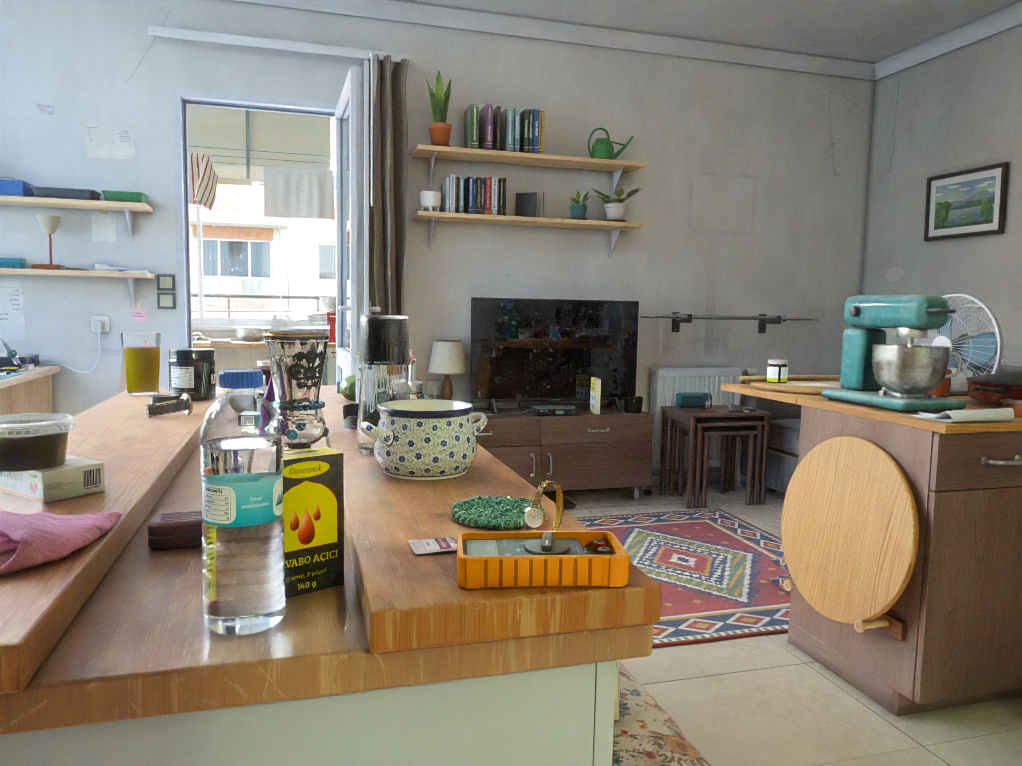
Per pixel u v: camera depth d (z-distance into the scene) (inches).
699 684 84.28
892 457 77.93
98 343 143.76
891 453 78.57
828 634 88.22
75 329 142.43
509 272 164.83
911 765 69.84
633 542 134.67
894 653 78.44
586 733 25.24
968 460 74.10
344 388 67.96
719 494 172.49
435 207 153.20
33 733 20.48
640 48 167.35
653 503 163.29
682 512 155.43
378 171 148.50
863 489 80.46
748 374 179.71
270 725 22.26
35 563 24.32
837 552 82.82
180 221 145.57
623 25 161.02
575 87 164.72
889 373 81.93
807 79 180.45
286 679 21.62
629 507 159.58
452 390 158.65
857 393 86.21
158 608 24.91
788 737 74.07
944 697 76.38
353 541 28.21
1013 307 150.38
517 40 160.14
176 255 145.98
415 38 154.28
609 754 25.57
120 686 20.39
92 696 20.22
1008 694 82.32
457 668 23.05
